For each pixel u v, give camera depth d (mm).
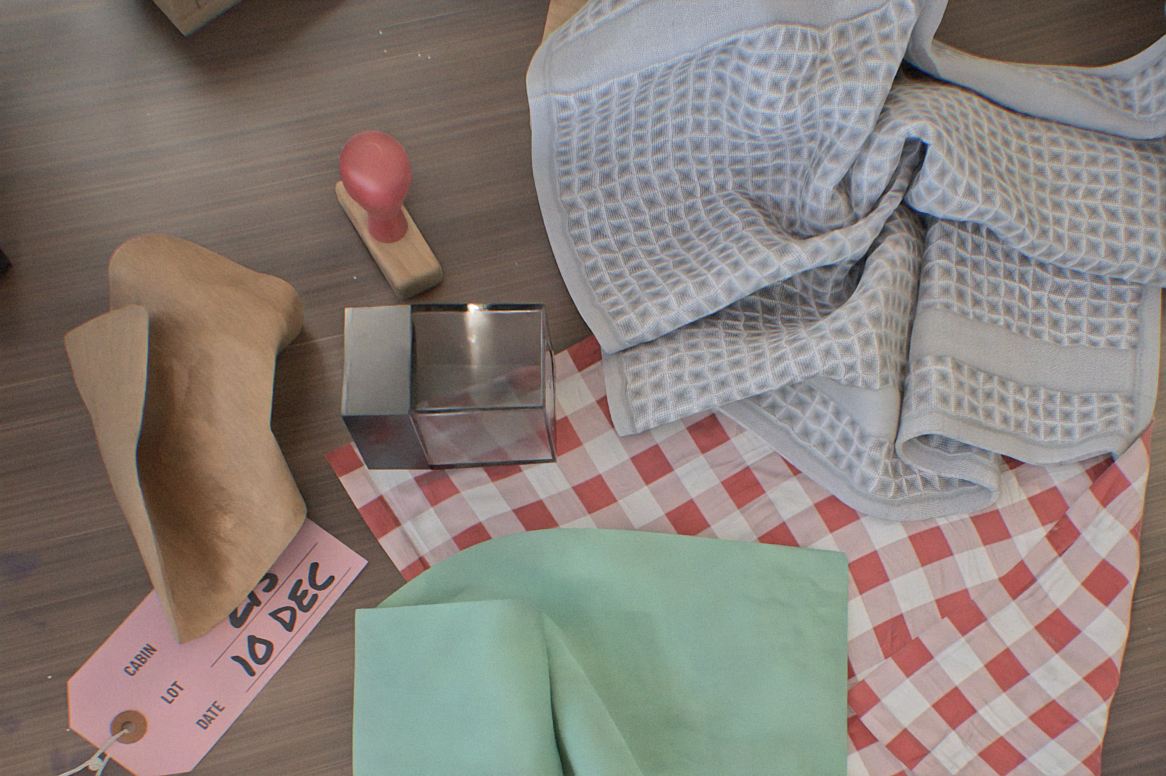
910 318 611
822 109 580
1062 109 635
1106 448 600
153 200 619
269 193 624
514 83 645
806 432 608
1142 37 672
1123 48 670
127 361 546
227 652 573
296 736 566
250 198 623
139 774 557
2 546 578
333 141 632
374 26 647
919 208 599
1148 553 610
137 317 546
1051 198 618
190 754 561
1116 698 593
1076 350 627
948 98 607
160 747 561
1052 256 615
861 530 604
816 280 611
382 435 562
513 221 629
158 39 638
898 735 580
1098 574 601
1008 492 612
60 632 571
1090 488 611
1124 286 635
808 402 607
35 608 572
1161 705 594
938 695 586
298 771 563
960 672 588
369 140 558
